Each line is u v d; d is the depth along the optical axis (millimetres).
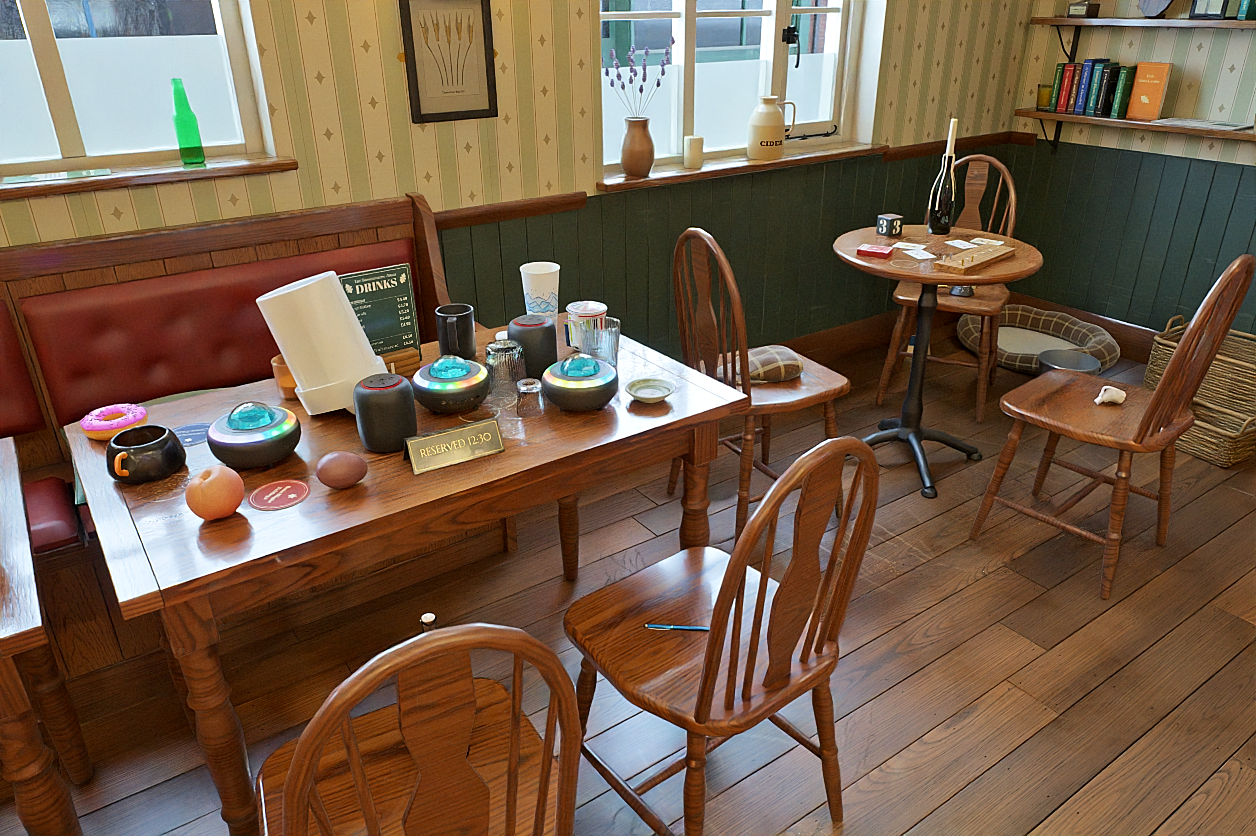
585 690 1619
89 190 2009
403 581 2382
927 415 3353
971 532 2576
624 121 2883
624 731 1919
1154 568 2453
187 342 2208
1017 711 1967
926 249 2703
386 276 1754
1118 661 2112
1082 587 2377
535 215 2765
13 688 1138
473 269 2719
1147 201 3647
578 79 2696
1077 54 3726
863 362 3841
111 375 2133
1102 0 3592
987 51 3762
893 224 2829
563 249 2879
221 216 2251
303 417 1641
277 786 1238
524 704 1993
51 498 1931
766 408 2392
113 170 2102
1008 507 2749
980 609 2293
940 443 3143
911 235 2861
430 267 2459
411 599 2345
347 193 2414
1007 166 4112
